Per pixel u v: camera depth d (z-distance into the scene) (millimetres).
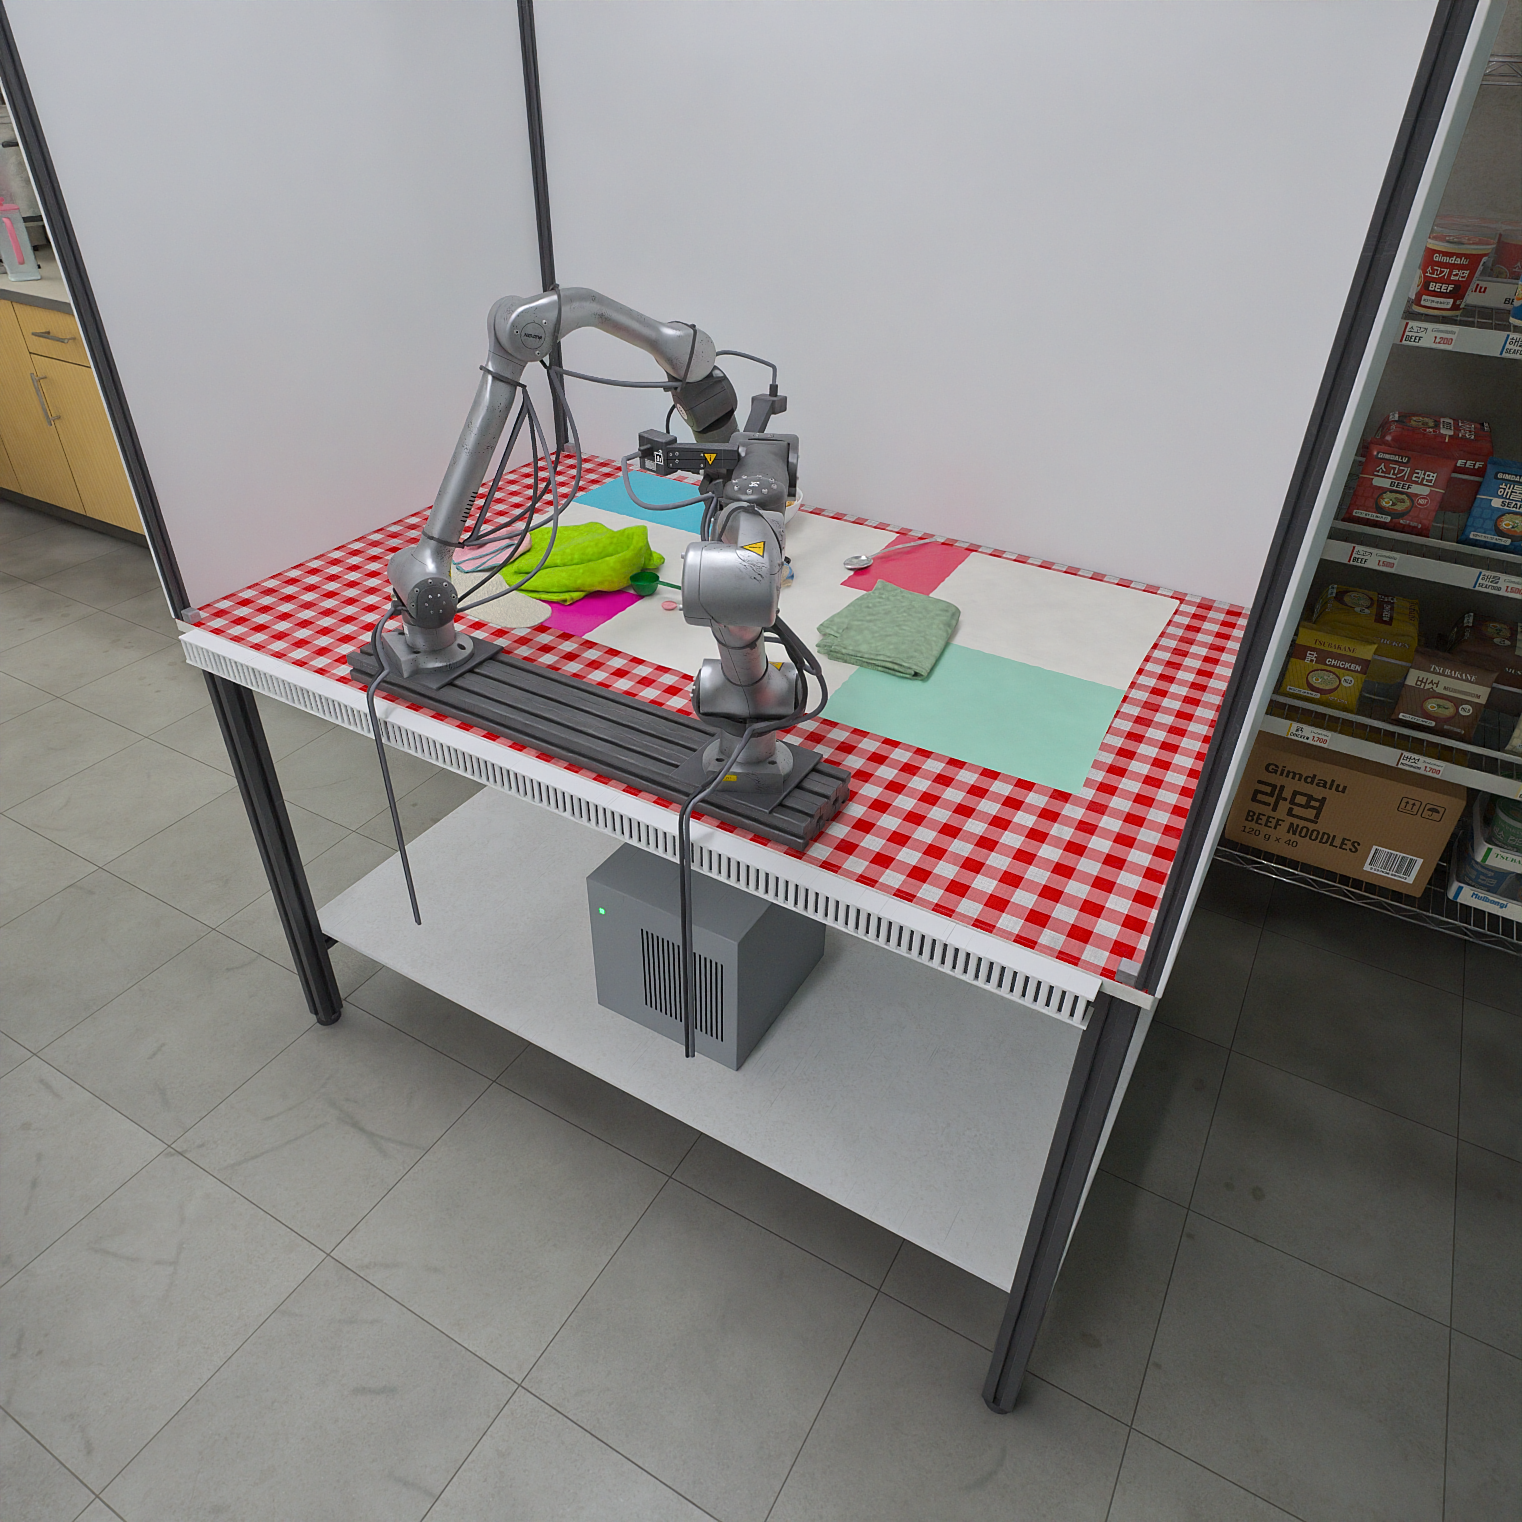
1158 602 1750
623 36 1808
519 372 1342
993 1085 1766
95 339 1404
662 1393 1585
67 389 3621
